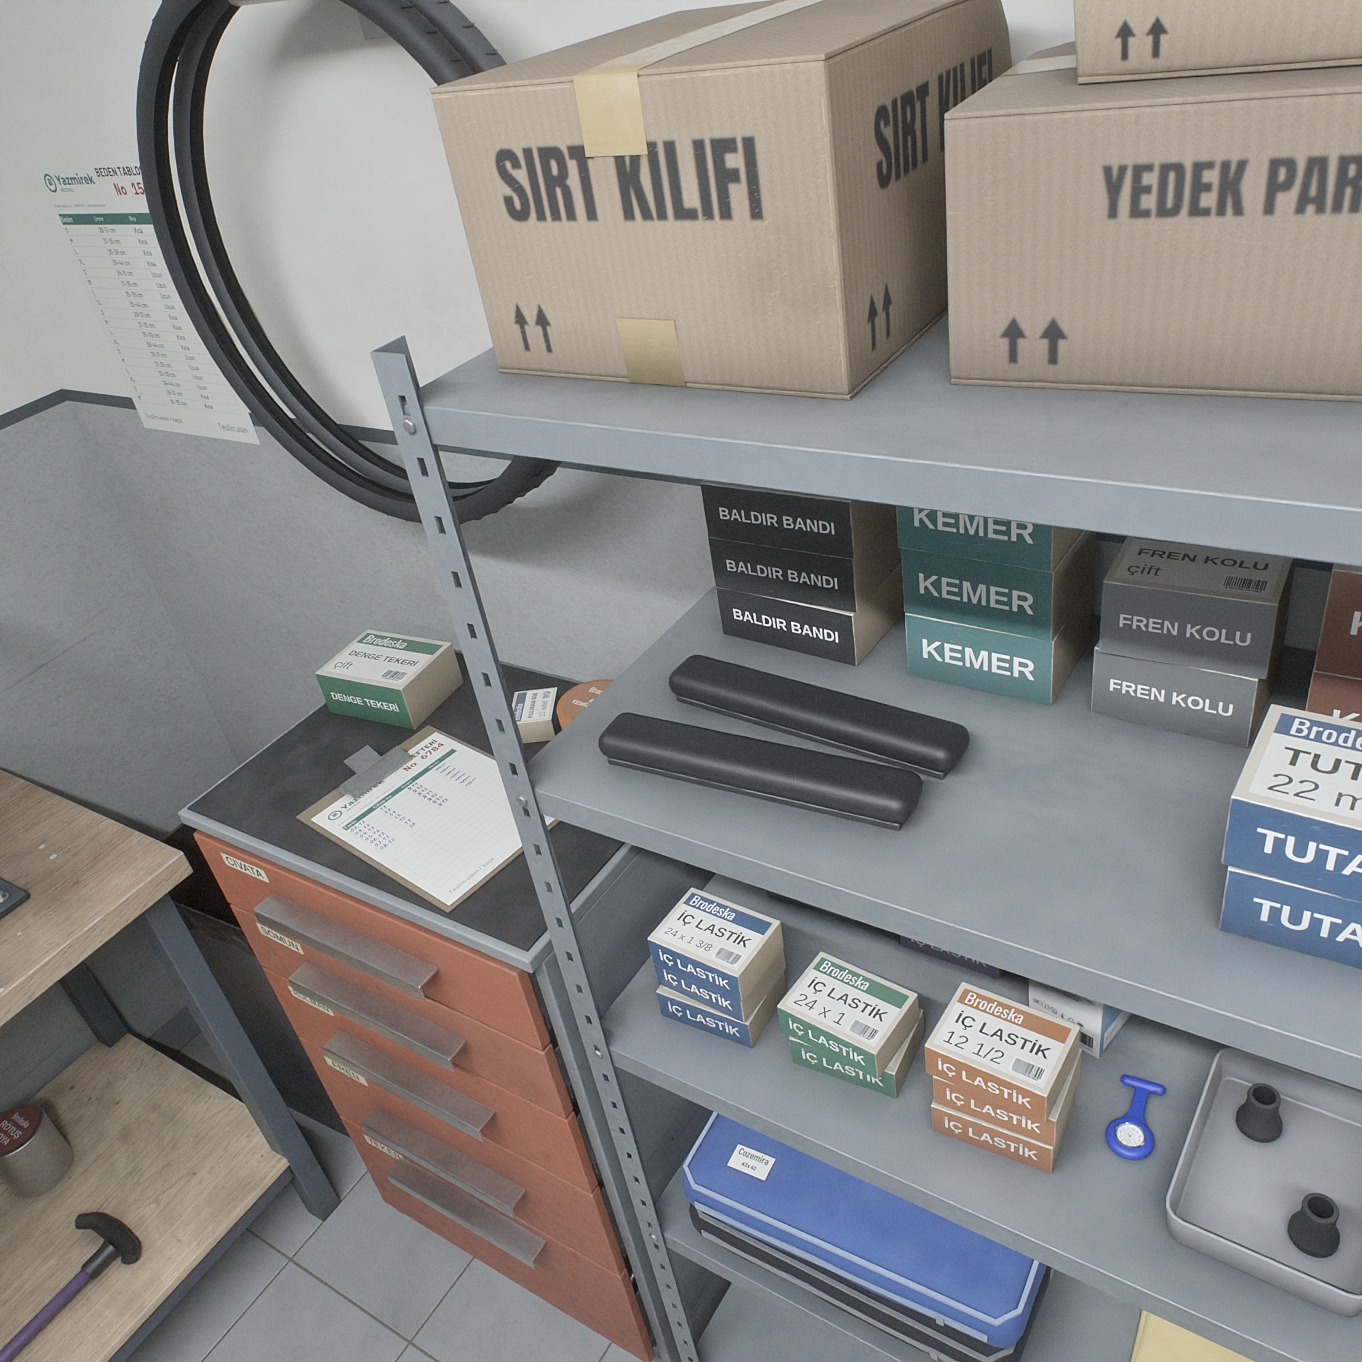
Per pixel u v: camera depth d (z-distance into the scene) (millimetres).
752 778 986
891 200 731
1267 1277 961
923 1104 1154
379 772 1541
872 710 1027
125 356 1855
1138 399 676
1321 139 571
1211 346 649
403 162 1326
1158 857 879
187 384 1804
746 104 667
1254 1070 1105
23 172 1733
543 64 788
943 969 1288
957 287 700
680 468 753
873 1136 1133
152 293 1723
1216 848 877
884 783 944
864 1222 1290
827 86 640
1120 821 916
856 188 690
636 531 1451
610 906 1356
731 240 720
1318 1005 753
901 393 738
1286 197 592
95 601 2150
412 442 880
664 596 1488
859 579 1101
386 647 1693
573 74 723
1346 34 575
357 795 1512
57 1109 2176
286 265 1531
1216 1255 983
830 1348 1685
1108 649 979
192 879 2172
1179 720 984
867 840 941
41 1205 2008
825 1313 1364
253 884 1541
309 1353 1927
